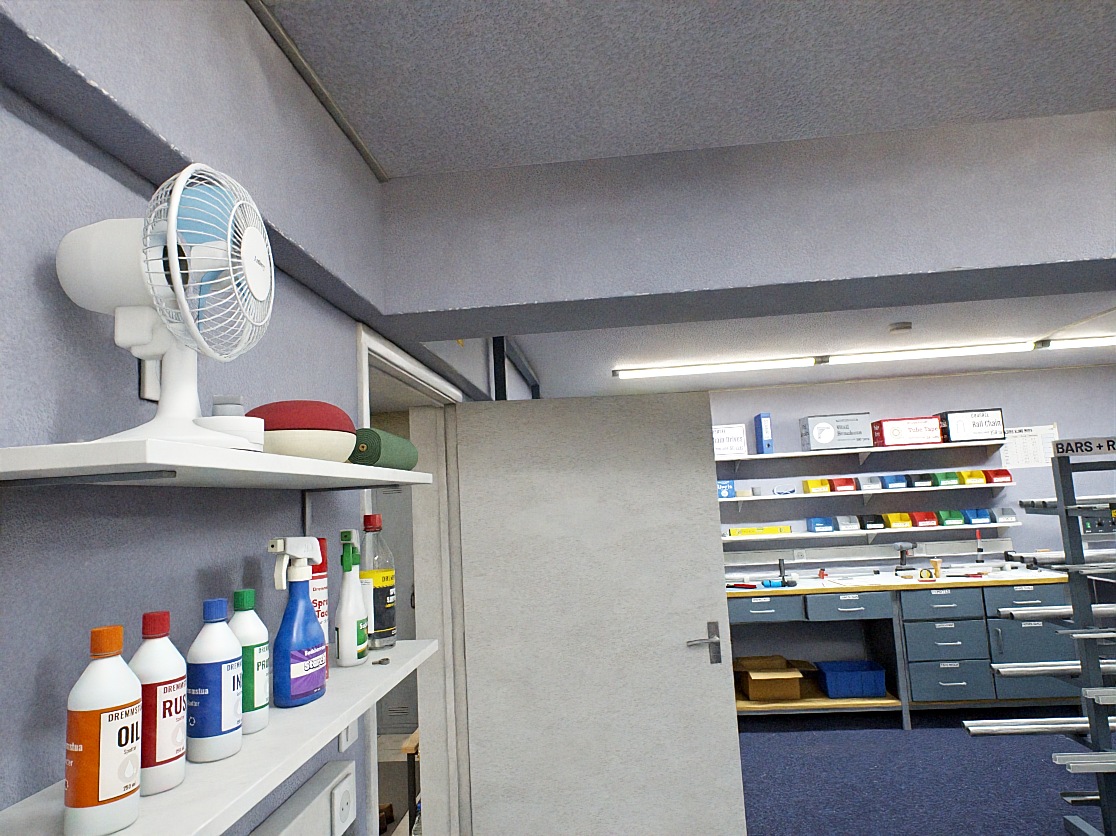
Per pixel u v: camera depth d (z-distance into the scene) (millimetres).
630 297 1603
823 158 1589
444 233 1645
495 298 1616
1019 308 3346
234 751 762
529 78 1312
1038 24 1237
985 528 5186
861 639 5167
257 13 1083
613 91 1369
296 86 1223
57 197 770
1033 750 4014
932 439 5050
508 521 2598
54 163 769
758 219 1585
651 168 1621
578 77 1317
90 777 582
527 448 2640
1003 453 5238
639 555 2624
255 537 1142
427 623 2592
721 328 3415
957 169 1560
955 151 1565
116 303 734
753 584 4901
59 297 764
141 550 868
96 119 785
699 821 2520
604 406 2686
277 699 941
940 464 5267
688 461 2687
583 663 2556
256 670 848
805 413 5397
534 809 2476
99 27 737
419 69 1266
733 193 1597
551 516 2614
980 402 5296
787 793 3630
